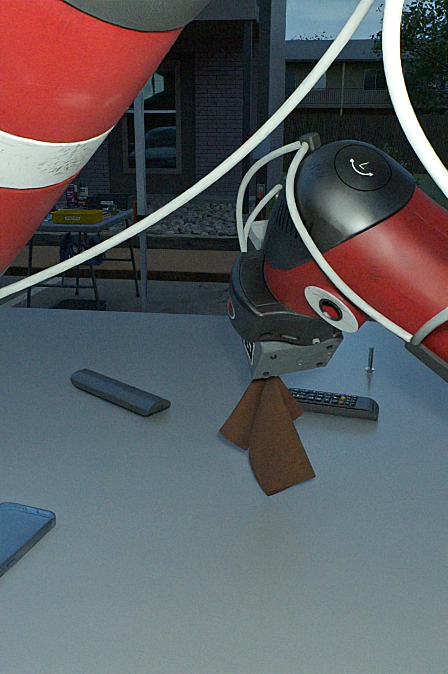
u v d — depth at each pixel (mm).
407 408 990
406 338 414
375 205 402
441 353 409
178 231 7481
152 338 1320
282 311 505
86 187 5264
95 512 715
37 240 7307
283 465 691
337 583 604
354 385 1079
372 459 834
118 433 902
